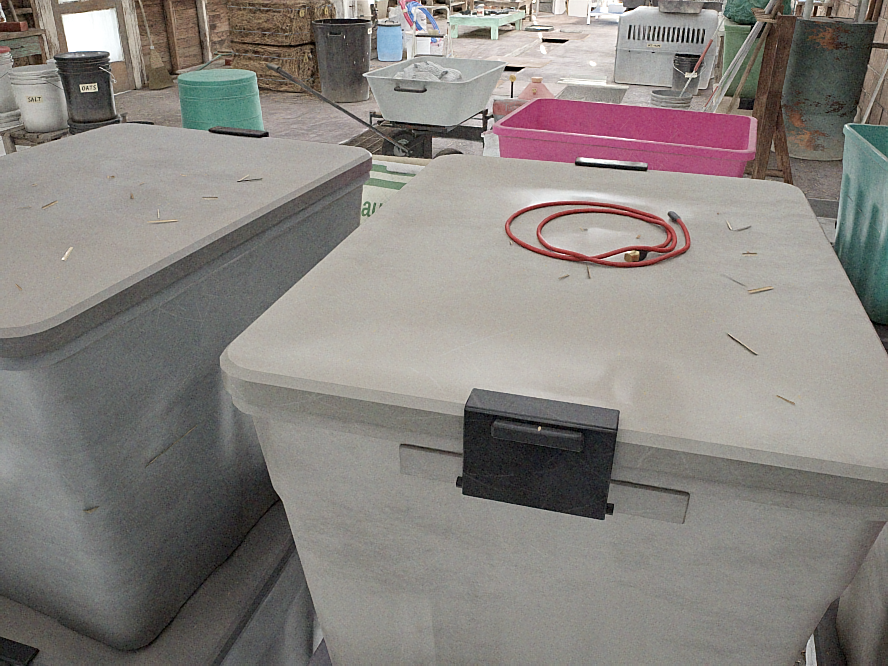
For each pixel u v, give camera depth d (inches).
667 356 22.54
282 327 23.50
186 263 29.40
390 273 27.89
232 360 21.64
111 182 37.48
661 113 87.73
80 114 172.05
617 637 24.33
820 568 20.04
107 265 28.35
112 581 31.40
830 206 157.11
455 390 20.34
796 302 26.04
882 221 70.66
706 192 37.42
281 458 23.42
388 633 27.24
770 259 29.58
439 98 168.60
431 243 30.66
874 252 72.89
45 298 25.71
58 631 35.60
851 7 299.32
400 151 191.23
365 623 27.28
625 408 19.63
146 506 31.66
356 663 28.94
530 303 25.58
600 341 23.35
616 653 24.79
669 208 35.07
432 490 22.37
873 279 72.39
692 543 20.77
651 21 300.03
